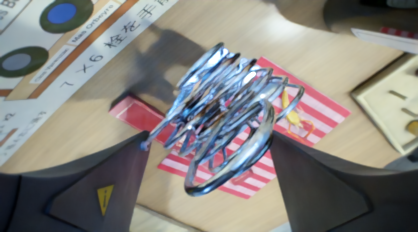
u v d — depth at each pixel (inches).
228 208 16.56
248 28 10.79
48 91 8.95
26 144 12.32
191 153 13.13
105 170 3.56
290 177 4.59
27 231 2.07
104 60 9.64
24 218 2.02
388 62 12.44
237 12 10.40
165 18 10.18
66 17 6.28
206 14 10.29
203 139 4.66
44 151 12.67
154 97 11.89
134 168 4.82
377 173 2.60
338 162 3.46
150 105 11.87
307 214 3.88
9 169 12.98
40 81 8.06
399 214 1.99
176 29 10.45
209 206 16.24
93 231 3.17
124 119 11.65
